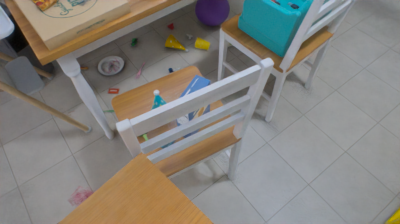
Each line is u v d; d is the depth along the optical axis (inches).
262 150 61.52
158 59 77.60
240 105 32.82
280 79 53.02
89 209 25.00
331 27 55.24
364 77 72.35
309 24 40.89
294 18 43.70
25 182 58.68
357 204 54.56
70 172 59.69
